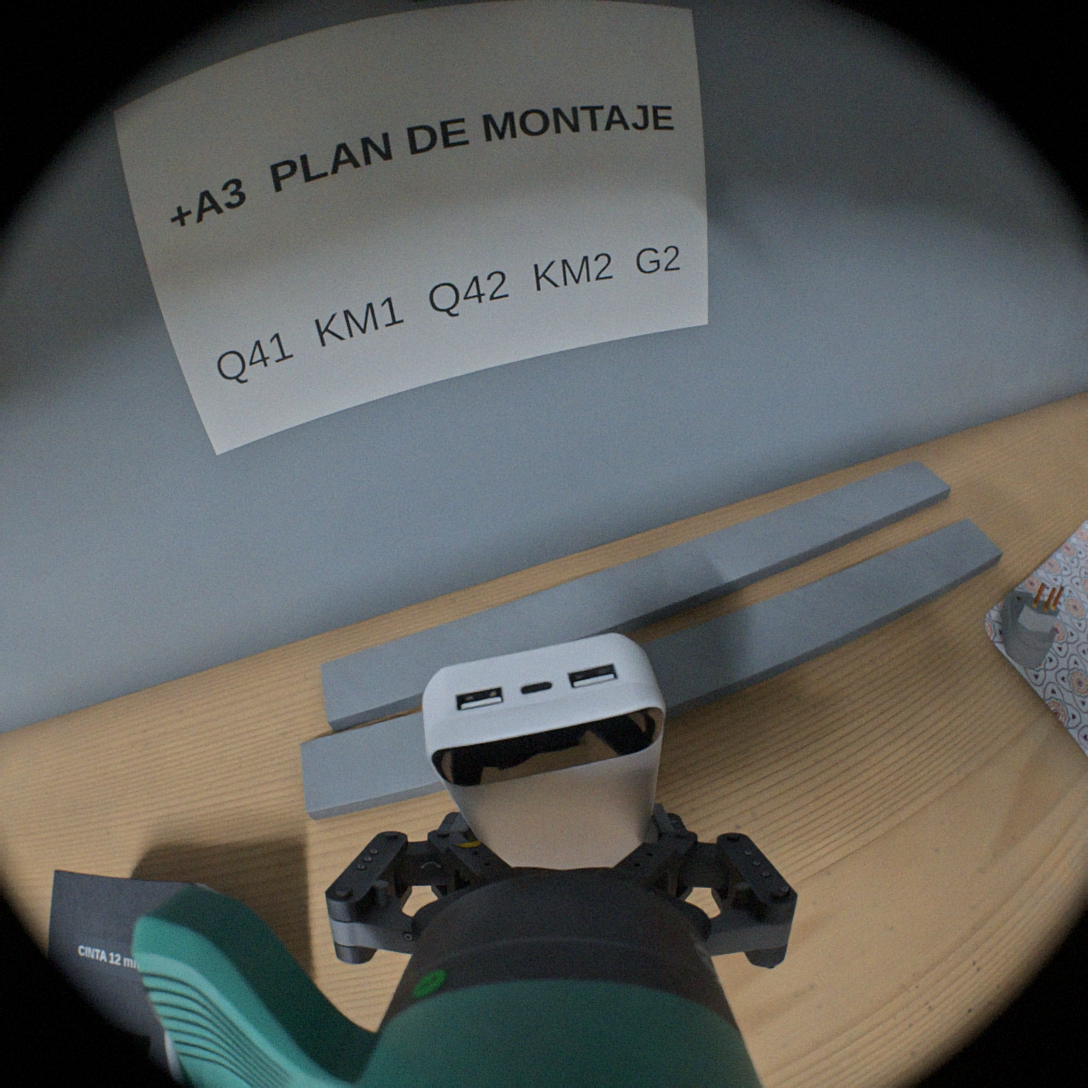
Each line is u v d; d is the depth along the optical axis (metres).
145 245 0.192
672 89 0.225
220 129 0.171
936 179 0.294
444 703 0.158
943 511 0.412
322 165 0.205
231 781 0.300
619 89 0.220
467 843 0.174
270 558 0.333
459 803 0.174
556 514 0.390
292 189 0.208
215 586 0.329
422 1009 0.071
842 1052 0.157
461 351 0.295
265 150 0.189
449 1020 0.065
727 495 0.434
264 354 0.256
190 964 0.057
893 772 0.263
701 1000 0.074
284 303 0.243
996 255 0.359
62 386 0.212
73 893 0.178
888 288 0.353
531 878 0.113
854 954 0.195
